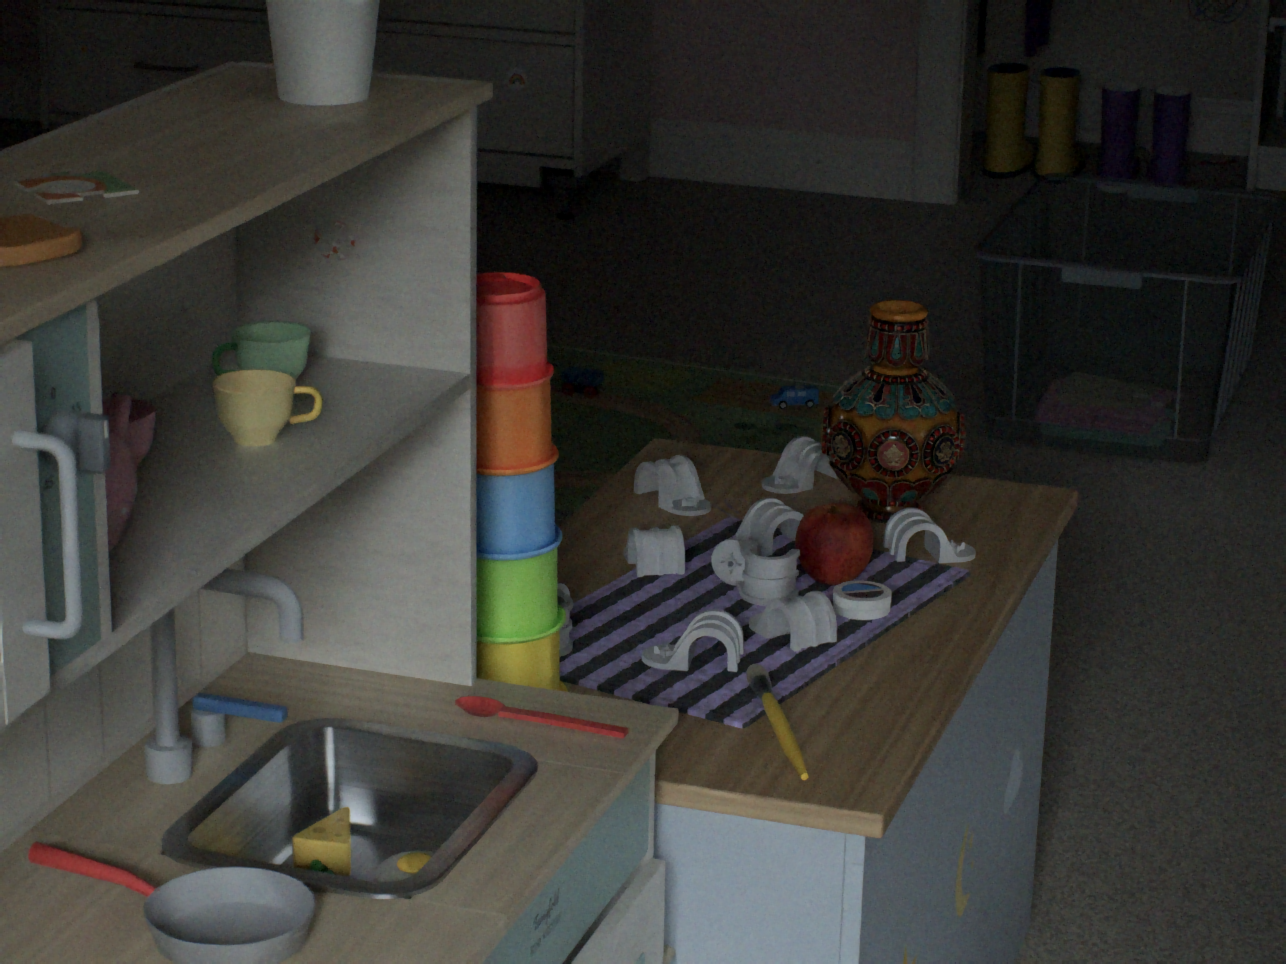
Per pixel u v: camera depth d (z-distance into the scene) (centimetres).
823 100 598.5
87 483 151.9
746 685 230.6
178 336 200.0
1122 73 651.6
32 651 145.5
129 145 177.4
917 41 588.4
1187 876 305.8
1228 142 647.3
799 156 602.4
